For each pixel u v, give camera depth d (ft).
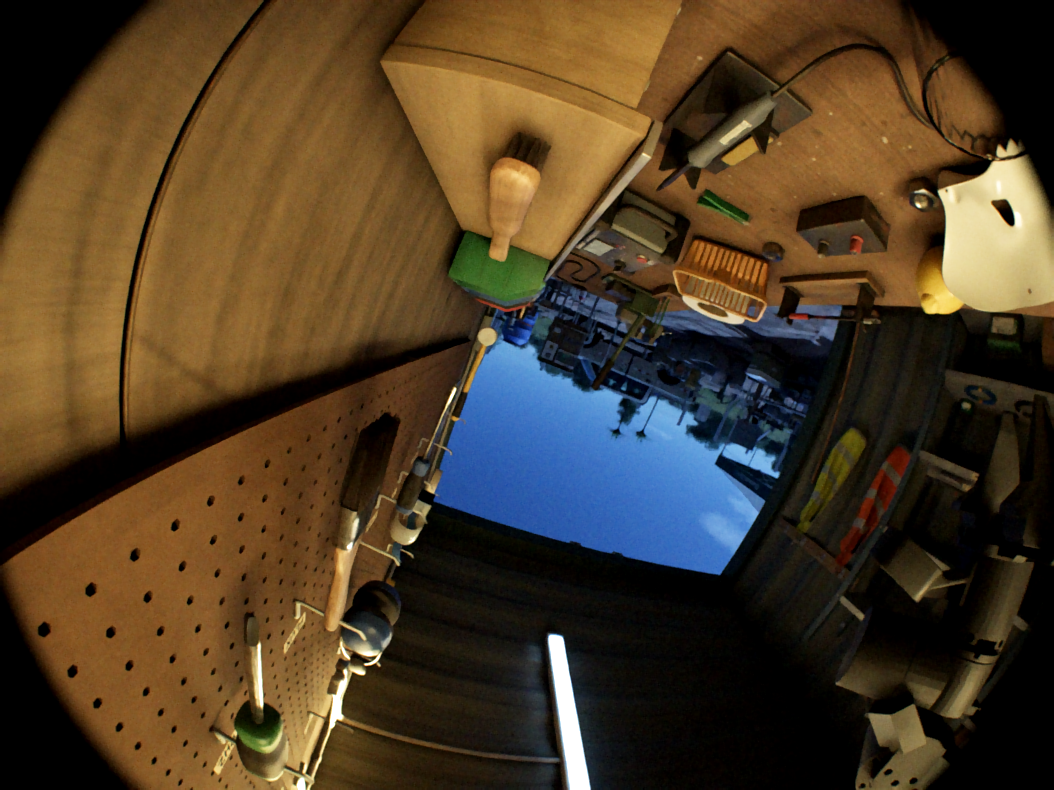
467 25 0.374
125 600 0.193
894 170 0.490
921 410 3.793
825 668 3.643
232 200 0.306
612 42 0.393
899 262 0.810
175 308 0.286
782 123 0.618
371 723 2.299
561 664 3.799
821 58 0.300
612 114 0.431
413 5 0.350
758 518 6.998
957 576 0.283
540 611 5.024
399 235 0.939
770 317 9.746
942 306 0.563
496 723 2.873
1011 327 1.621
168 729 0.201
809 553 5.259
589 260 3.173
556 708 3.142
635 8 0.369
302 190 0.438
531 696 3.346
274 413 0.547
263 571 0.597
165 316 0.273
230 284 0.376
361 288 0.850
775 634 5.126
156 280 0.239
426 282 1.454
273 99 0.266
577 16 0.376
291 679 0.847
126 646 0.176
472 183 0.916
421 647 3.615
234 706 0.440
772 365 12.742
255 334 0.483
